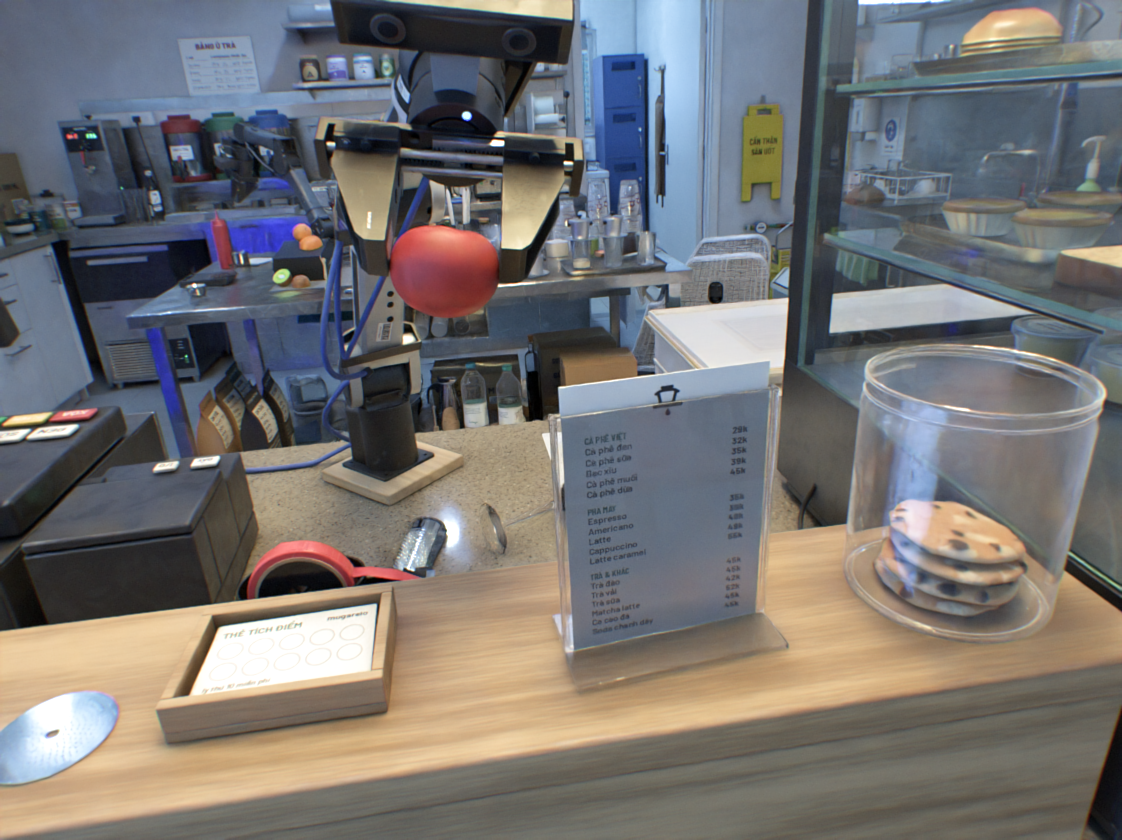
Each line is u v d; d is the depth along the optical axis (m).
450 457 0.991
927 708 0.357
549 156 0.405
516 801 0.355
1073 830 0.428
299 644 0.382
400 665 0.387
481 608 0.428
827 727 0.351
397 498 0.913
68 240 3.895
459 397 2.925
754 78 4.673
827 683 0.359
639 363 3.780
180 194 4.291
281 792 0.318
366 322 0.848
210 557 0.685
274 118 4.082
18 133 4.198
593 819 0.367
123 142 4.174
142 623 0.431
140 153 4.320
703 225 5.048
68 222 4.069
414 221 0.730
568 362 2.495
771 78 4.688
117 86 4.184
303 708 0.349
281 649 0.379
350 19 0.372
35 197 4.227
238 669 0.367
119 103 4.211
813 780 0.380
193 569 0.659
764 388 0.356
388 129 0.397
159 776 0.328
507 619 0.417
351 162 0.389
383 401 0.925
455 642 0.401
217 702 0.340
